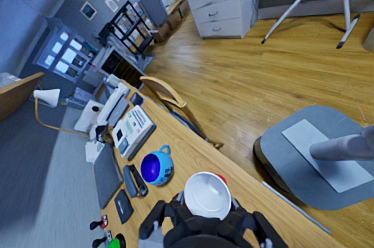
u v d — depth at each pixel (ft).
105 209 1.379
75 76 12.527
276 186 2.135
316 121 1.488
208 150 0.922
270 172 2.091
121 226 1.124
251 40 3.772
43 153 1.575
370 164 1.050
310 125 1.496
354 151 0.802
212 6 3.493
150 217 0.327
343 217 1.465
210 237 0.182
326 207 1.145
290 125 1.672
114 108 2.168
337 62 2.169
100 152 1.876
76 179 1.632
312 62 2.472
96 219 1.348
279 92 2.720
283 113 2.521
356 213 1.402
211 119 3.591
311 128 1.478
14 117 1.672
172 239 0.249
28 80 1.714
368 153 0.701
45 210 1.062
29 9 5.842
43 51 9.222
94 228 1.124
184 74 5.130
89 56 12.174
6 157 1.173
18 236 0.786
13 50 6.721
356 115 1.759
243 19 3.405
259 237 0.300
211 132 3.439
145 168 1.067
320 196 1.210
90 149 2.094
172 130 1.207
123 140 1.264
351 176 1.096
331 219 1.533
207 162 0.890
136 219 1.051
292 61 2.761
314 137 1.426
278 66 2.941
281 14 3.322
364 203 1.390
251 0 3.129
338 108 1.947
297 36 2.886
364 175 1.037
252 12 3.516
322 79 2.252
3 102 1.247
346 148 0.862
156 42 8.732
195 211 0.512
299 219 0.491
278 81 2.818
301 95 2.410
